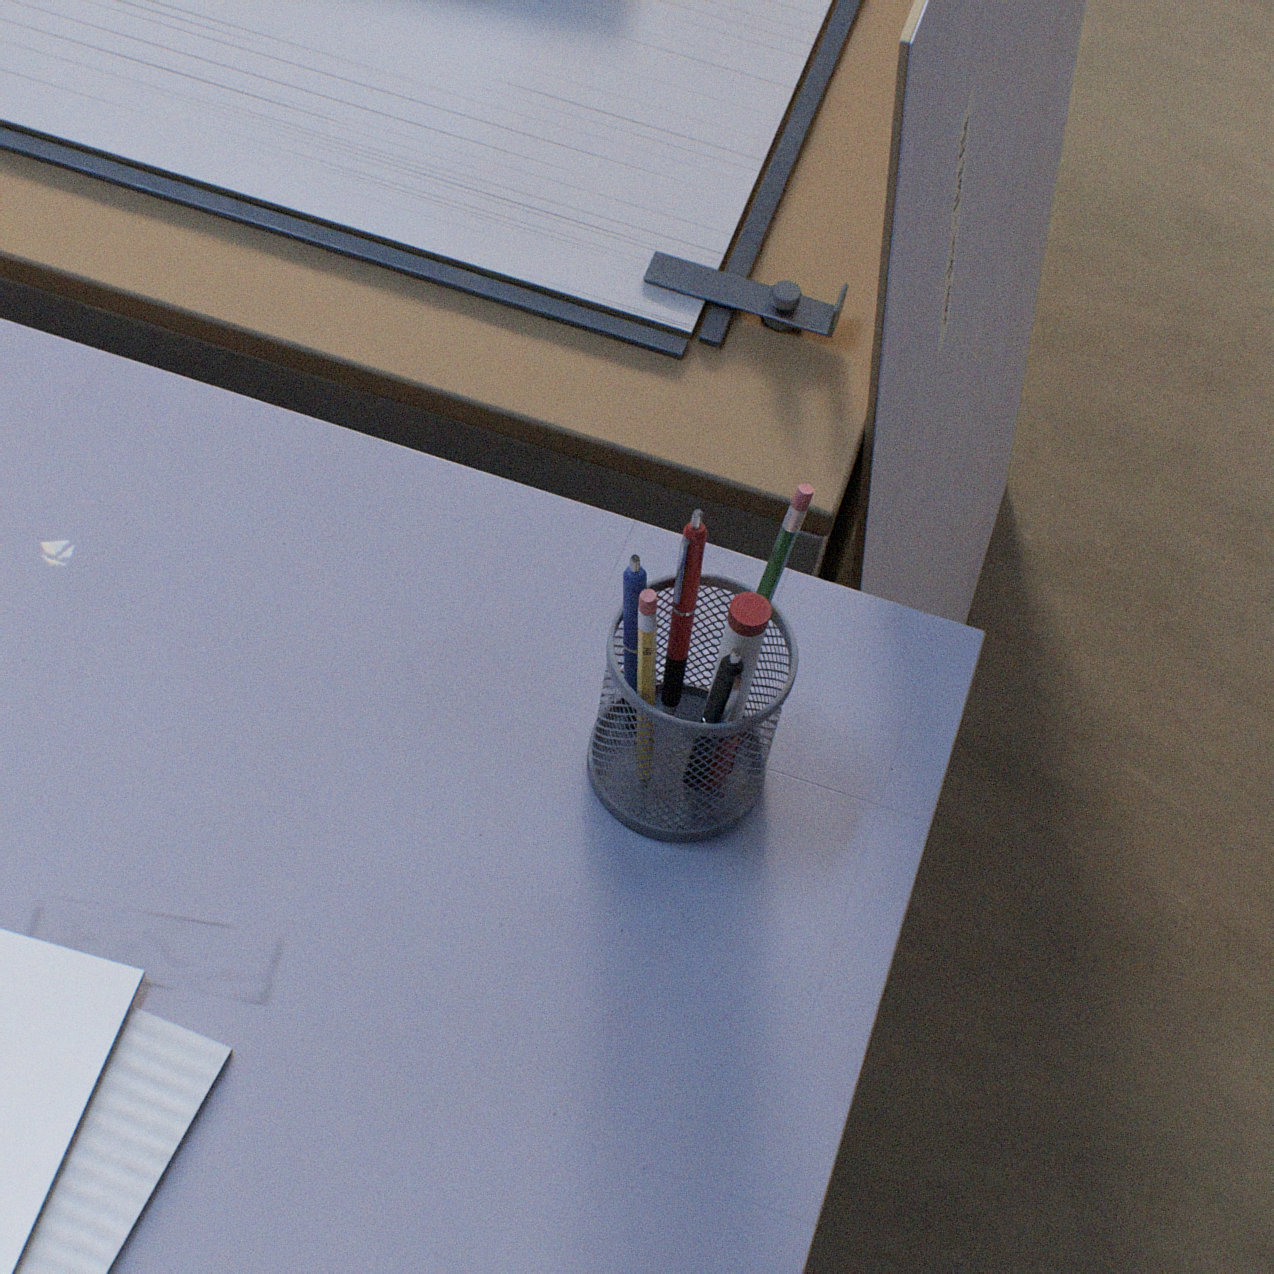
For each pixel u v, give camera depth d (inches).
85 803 40.13
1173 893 82.73
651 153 50.65
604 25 52.92
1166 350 98.25
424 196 49.15
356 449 45.29
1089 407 95.88
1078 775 85.23
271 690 41.87
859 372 47.89
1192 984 80.68
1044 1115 77.20
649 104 51.55
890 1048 78.02
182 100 50.05
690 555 38.53
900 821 41.69
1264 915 82.61
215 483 44.44
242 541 43.72
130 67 50.47
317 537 43.96
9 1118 36.39
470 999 38.76
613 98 51.54
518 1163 37.19
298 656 42.36
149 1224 35.97
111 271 47.30
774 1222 37.07
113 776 40.49
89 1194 35.98
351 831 40.37
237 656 42.21
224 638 42.41
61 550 43.16
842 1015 39.33
